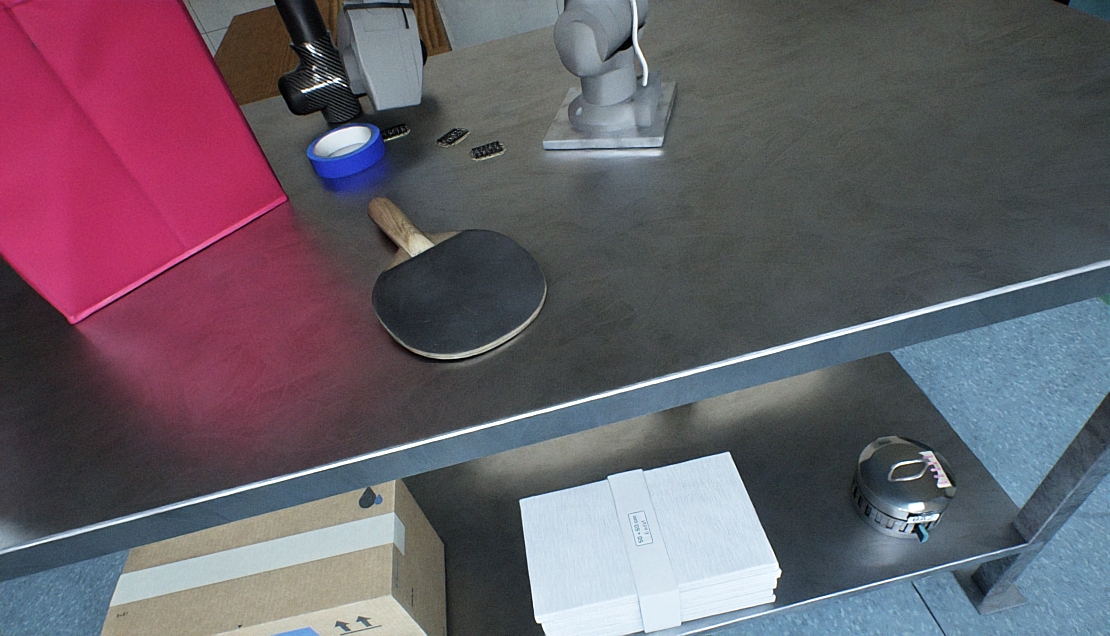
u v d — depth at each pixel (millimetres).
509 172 717
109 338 629
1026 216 514
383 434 475
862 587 971
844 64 754
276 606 835
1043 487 909
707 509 959
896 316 466
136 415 540
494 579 1088
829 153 629
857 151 622
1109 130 574
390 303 563
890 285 488
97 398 566
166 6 602
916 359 1515
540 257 594
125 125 617
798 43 816
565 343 508
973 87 666
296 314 600
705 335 486
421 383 505
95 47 575
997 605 1110
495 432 470
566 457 1238
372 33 747
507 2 2183
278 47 1603
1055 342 1478
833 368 1272
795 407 1223
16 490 503
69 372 601
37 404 575
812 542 1033
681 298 520
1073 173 541
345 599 824
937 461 987
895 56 745
